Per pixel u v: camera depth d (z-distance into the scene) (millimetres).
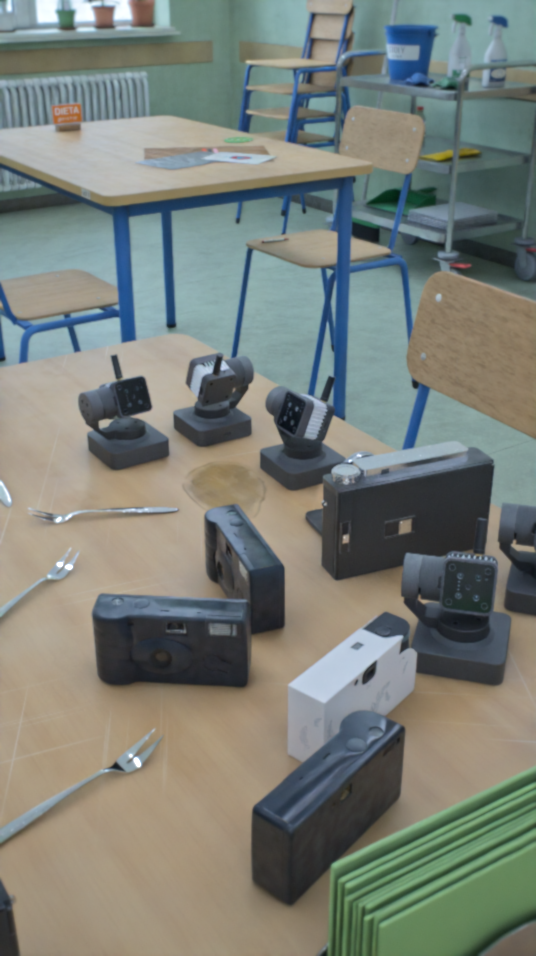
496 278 4548
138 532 987
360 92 5285
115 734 729
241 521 878
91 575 918
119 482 1082
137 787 682
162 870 619
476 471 916
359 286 4442
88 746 718
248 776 691
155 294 4347
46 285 2823
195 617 752
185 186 2514
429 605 837
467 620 794
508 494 2704
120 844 638
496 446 2972
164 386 1327
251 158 2857
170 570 925
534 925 503
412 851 480
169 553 952
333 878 469
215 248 5043
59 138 3217
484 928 491
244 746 717
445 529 931
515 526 849
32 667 799
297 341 3801
